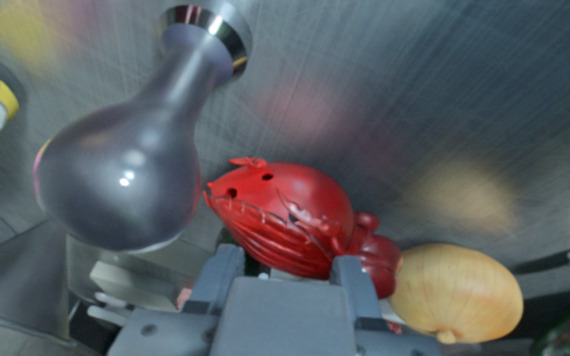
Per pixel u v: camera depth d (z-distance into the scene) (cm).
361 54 15.6
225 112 20.6
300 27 15.2
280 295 9.3
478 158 19.0
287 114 19.6
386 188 23.0
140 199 9.9
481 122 17.1
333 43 15.4
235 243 26.8
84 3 16.7
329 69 16.6
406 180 21.9
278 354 7.6
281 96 18.6
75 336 93.0
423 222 25.2
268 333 8.1
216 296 13.3
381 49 15.2
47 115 25.1
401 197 23.4
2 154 31.8
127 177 9.7
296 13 14.7
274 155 22.9
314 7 14.3
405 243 28.3
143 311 11.4
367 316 12.8
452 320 23.6
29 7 17.6
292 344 7.9
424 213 24.3
